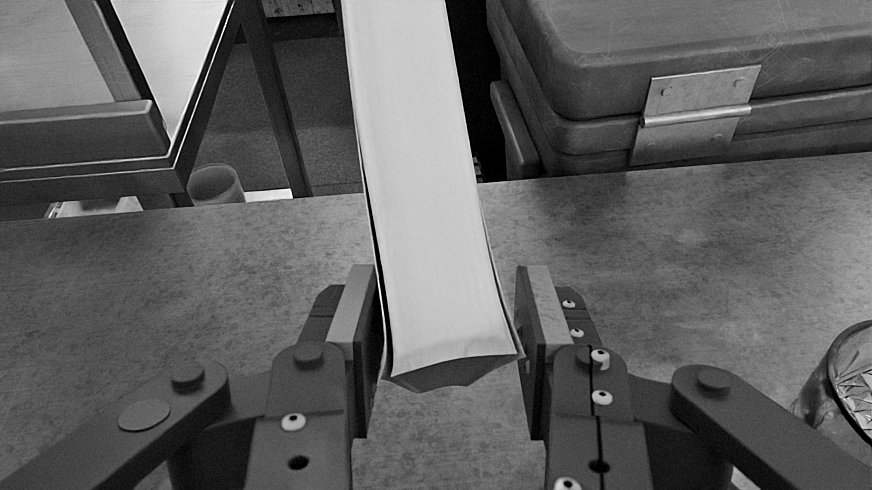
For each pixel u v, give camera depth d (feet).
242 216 1.627
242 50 7.542
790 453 0.270
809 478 0.256
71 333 1.381
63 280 1.494
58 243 1.584
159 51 2.270
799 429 0.285
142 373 1.299
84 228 1.619
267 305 1.413
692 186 1.636
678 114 1.616
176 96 2.051
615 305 1.373
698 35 1.546
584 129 1.653
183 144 1.947
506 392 1.233
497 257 1.488
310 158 5.994
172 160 1.850
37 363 1.328
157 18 2.460
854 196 1.584
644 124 1.615
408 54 0.458
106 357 1.331
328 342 0.362
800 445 0.275
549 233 1.537
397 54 0.458
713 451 0.308
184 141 1.957
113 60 1.659
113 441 0.277
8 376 1.308
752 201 1.587
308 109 6.587
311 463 0.242
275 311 1.400
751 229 1.518
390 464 1.139
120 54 1.652
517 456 1.140
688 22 1.594
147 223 1.623
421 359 0.397
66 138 1.751
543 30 1.632
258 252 1.532
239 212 1.638
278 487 0.230
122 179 1.872
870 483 0.254
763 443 0.276
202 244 1.560
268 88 3.833
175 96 2.051
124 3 2.570
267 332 1.360
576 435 0.257
